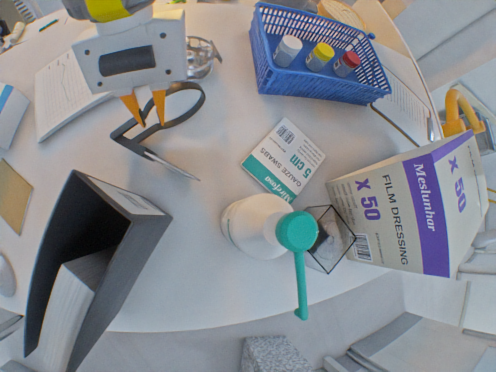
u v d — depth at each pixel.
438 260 0.188
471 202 0.208
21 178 0.230
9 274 0.180
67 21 0.494
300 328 1.378
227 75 0.380
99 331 0.151
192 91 0.356
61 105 0.264
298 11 0.357
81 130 0.288
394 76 0.540
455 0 0.598
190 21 0.379
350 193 0.335
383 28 0.728
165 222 0.245
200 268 0.315
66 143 0.276
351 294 1.539
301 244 0.148
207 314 0.303
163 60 0.168
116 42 0.133
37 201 0.243
